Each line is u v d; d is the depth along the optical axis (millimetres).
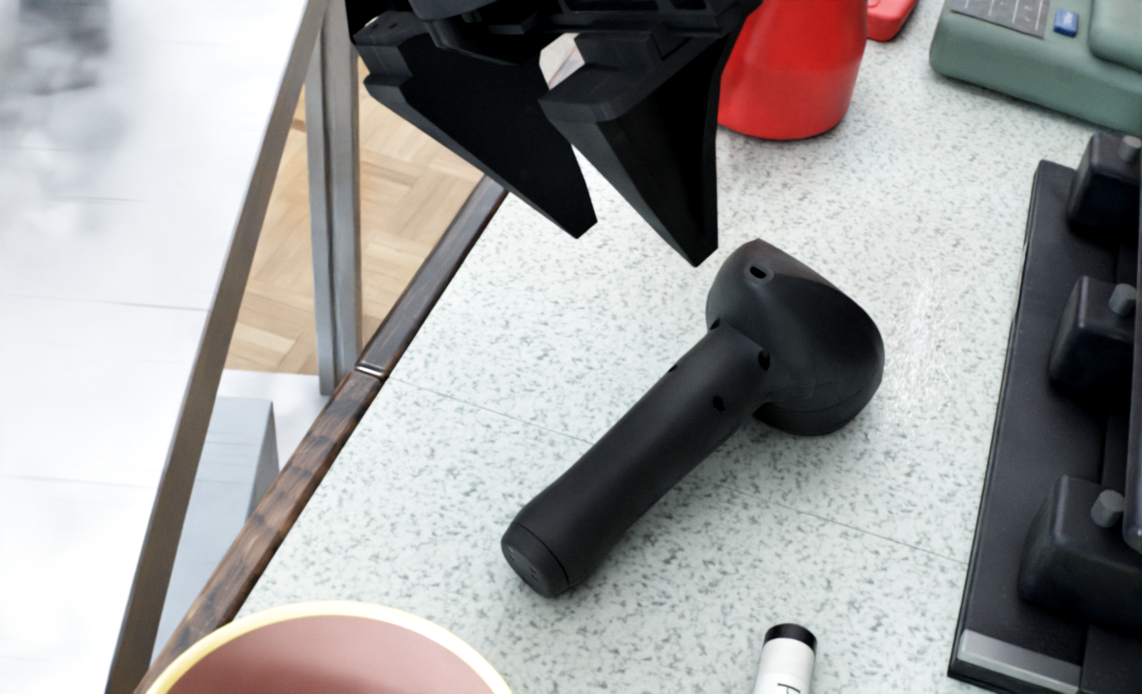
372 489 439
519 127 416
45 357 539
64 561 467
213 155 649
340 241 1149
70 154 639
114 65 698
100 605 456
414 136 1862
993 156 623
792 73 578
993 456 466
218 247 599
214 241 602
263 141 664
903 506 457
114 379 534
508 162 415
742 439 473
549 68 2015
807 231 564
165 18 737
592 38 329
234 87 693
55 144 643
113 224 604
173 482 517
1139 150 540
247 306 1579
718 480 458
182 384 536
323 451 448
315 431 455
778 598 424
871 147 616
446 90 401
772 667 387
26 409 517
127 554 473
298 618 286
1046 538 394
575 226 431
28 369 533
